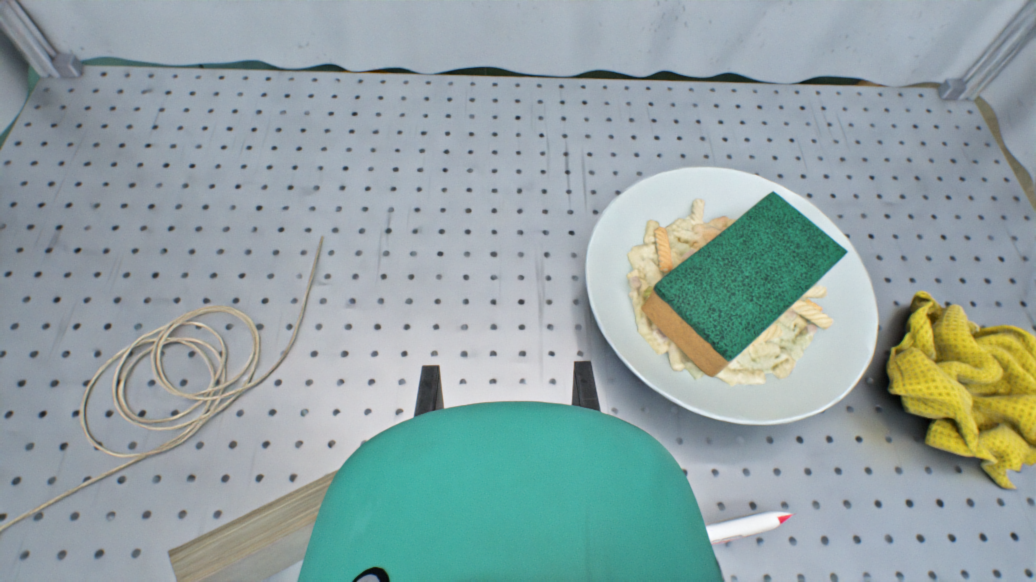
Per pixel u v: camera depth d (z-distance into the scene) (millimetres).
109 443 454
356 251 551
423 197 586
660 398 496
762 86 692
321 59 667
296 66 664
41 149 591
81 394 472
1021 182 1022
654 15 618
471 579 80
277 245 550
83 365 483
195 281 527
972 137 668
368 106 643
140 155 593
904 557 444
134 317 507
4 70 595
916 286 565
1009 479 477
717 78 889
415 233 574
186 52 647
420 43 637
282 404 476
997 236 600
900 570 439
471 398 487
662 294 441
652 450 109
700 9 621
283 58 654
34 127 604
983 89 683
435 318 521
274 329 508
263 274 534
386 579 82
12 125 950
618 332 486
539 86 678
